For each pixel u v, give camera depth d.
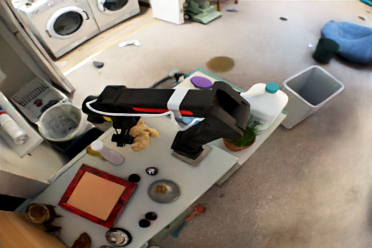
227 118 0.412
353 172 1.602
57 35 2.045
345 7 2.985
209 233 1.427
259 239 1.383
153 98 0.456
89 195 0.704
